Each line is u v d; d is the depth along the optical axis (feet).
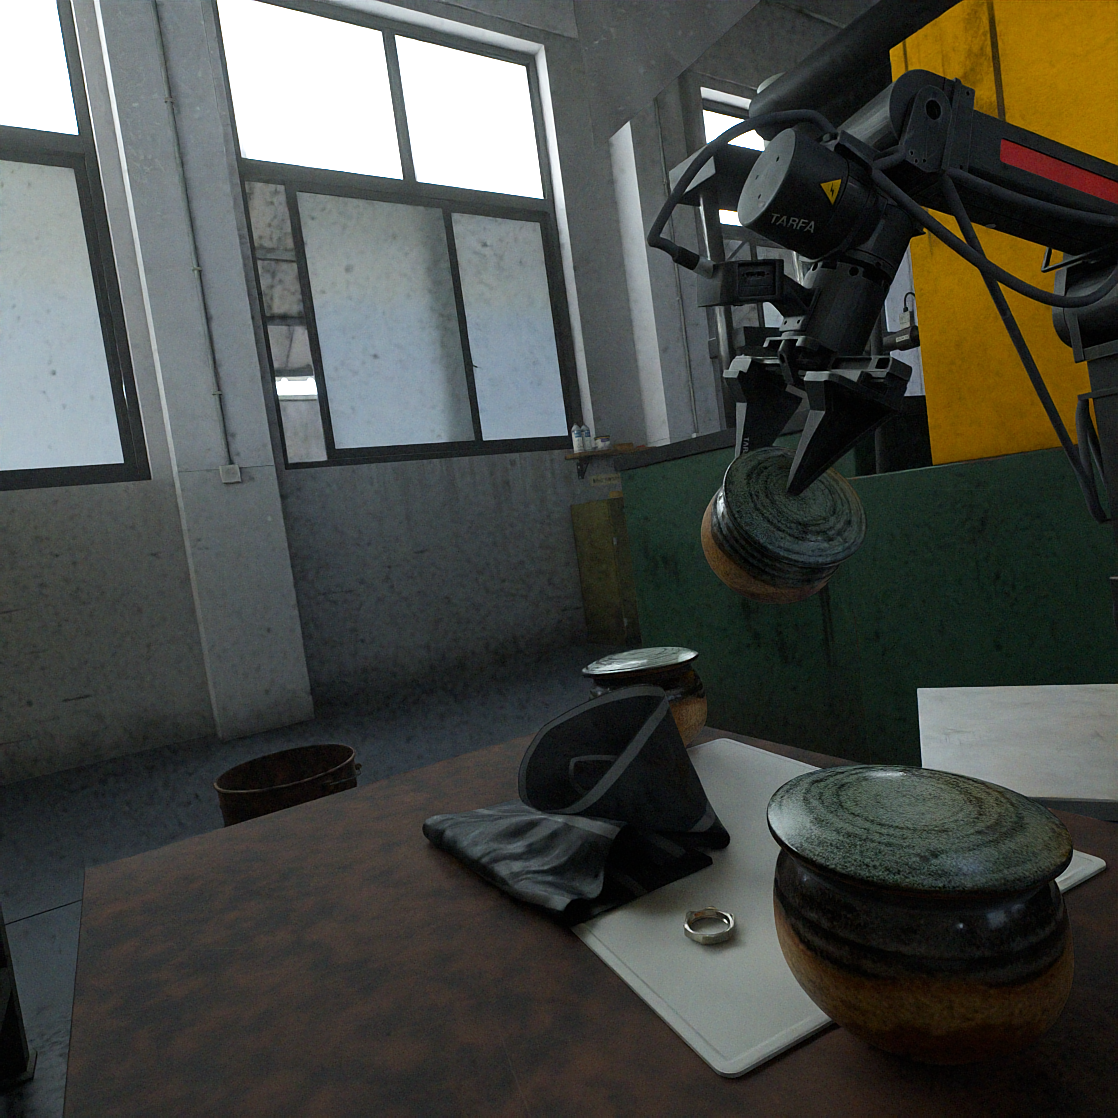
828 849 0.856
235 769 5.666
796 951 0.903
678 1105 0.871
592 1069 0.947
